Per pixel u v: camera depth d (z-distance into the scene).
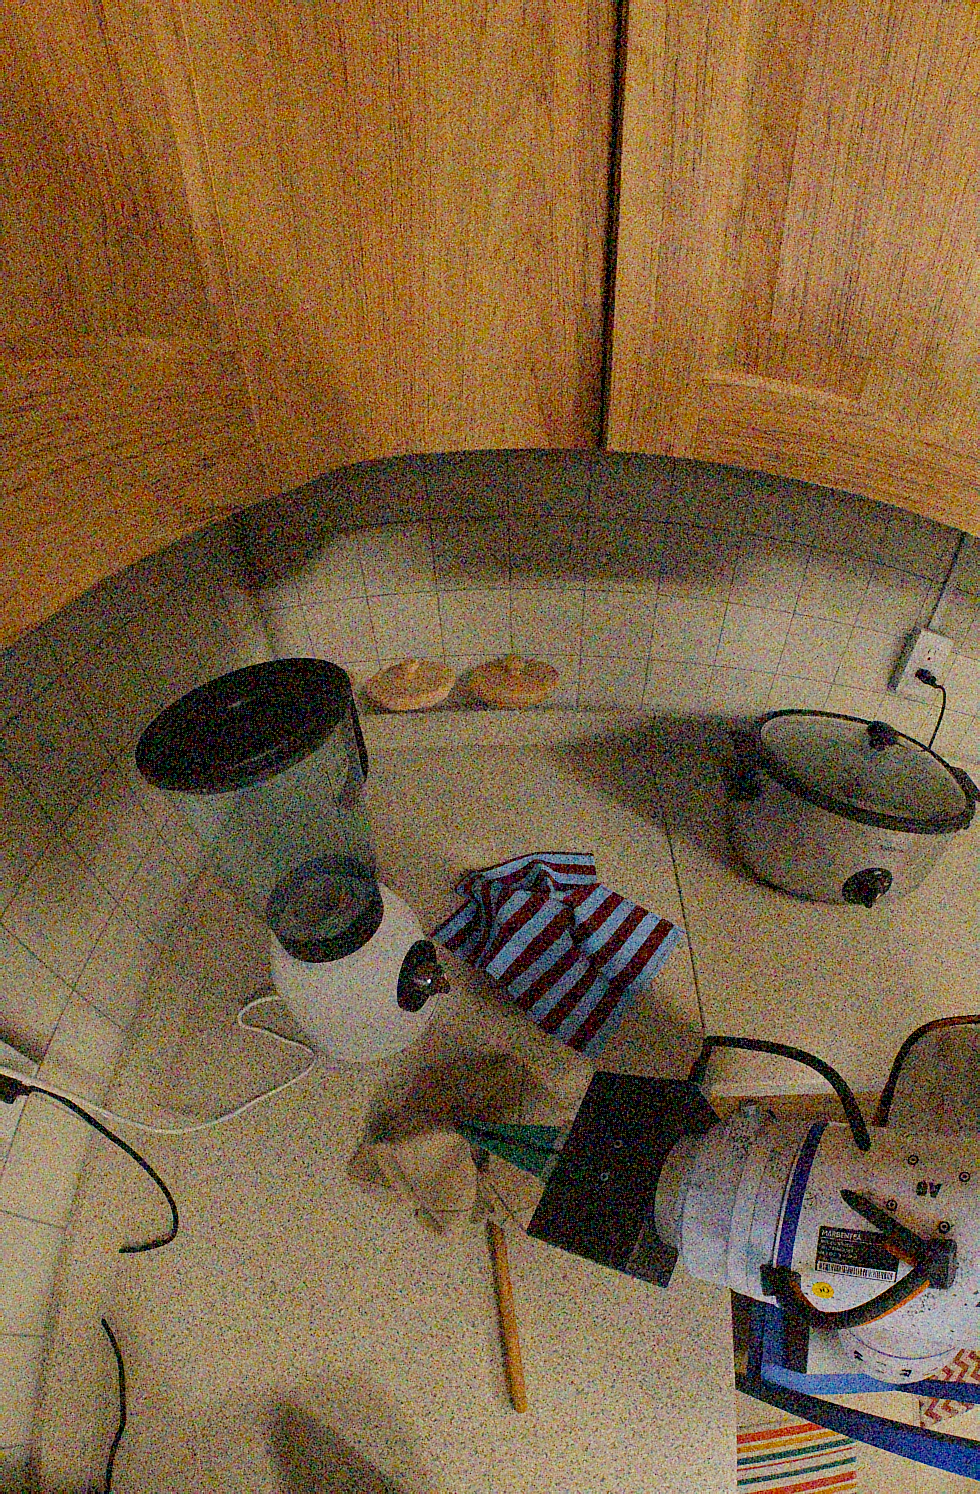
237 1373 0.366
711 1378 0.375
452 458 0.489
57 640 0.317
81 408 0.068
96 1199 0.395
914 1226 0.167
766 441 0.272
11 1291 0.282
